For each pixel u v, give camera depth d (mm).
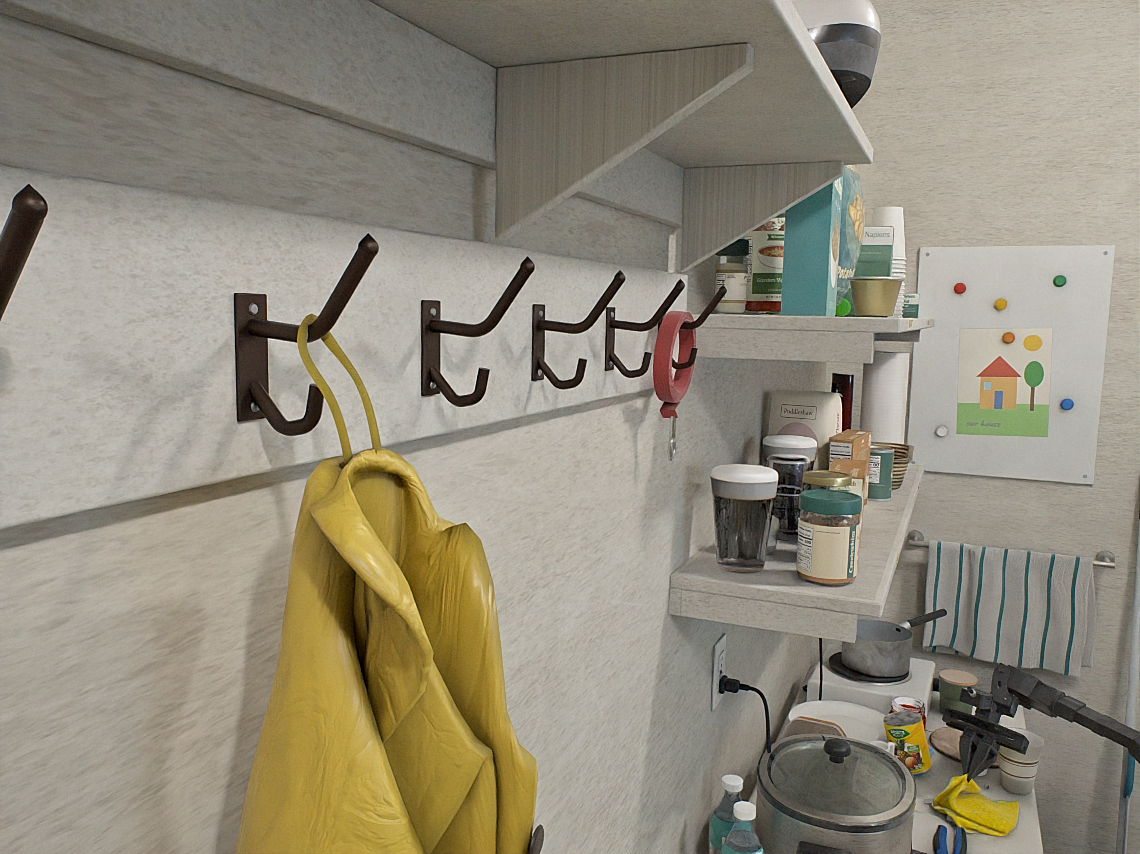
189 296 428
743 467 1286
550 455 866
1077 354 2291
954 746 1950
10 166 347
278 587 527
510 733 440
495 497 768
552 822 932
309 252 504
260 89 470
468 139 652
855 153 1008
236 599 497
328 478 422
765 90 735
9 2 342
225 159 468
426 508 471
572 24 576
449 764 438
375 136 582
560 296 816
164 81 430
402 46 571
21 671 384
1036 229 2308
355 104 532
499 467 771
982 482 2421
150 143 425
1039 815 2450
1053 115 2267
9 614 377
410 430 608
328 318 441
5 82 360
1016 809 1704
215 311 444
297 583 420
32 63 370
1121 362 2263
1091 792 2393
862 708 2047
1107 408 2286
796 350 1159
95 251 381
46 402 365
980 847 1594
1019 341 2340
